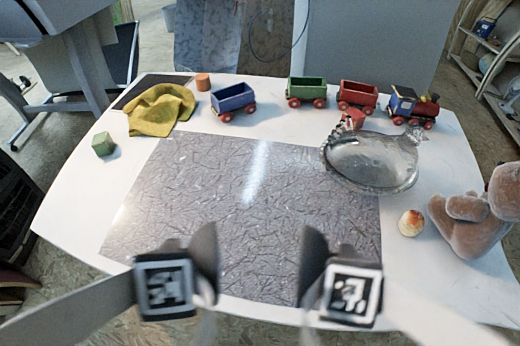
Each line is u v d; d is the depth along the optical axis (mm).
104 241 358
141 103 574
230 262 345
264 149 486
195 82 604
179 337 712
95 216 389
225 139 505
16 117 1646
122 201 411
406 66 1084
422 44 966
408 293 54
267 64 868
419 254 343
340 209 400
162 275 72
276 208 402
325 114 559
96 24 1036
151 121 532
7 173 726
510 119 1362
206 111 568
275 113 560
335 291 74
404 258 341
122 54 1544
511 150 1300
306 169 454
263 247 360
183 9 899
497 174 229
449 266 322
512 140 1378
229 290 320
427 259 336
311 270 91
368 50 1034
